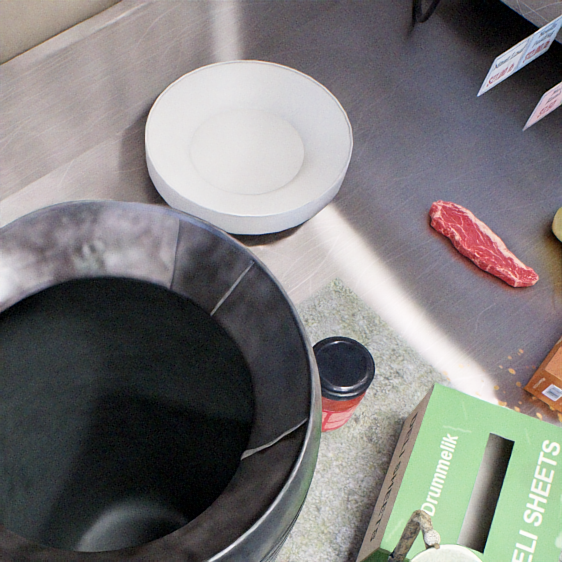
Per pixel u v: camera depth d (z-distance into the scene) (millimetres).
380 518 520
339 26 774
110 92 666
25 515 429
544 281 651
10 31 569
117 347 349
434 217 665
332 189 637
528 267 645
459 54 759
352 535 558
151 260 259
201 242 249
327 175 643
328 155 654
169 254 256
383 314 637
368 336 625
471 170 699
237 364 311
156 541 225
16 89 594
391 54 758
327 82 743
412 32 771
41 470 429
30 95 608
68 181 693
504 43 765
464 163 703
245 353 250
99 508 537
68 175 695
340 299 639
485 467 540
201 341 320
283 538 237
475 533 521
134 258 260
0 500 378
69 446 436
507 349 624
